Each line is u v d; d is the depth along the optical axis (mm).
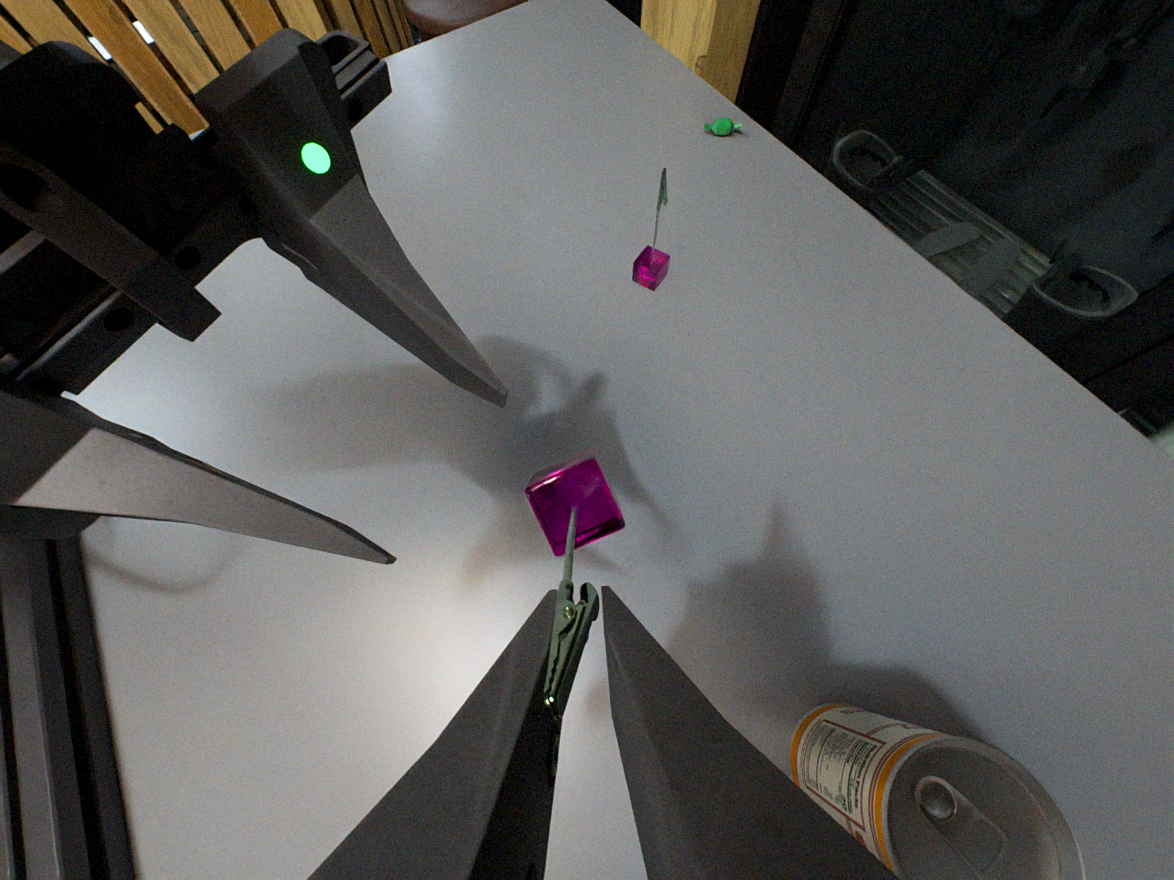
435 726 305
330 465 381
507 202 489
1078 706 293
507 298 440
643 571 337
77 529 115
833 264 437
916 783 197
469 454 379
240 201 117
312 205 101
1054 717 291
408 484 372
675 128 522
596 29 603
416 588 340
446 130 539
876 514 345
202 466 101
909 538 337
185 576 351
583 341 417
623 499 359
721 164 496
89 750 295
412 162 520
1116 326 564
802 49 711
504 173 506
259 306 450
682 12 717
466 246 468
